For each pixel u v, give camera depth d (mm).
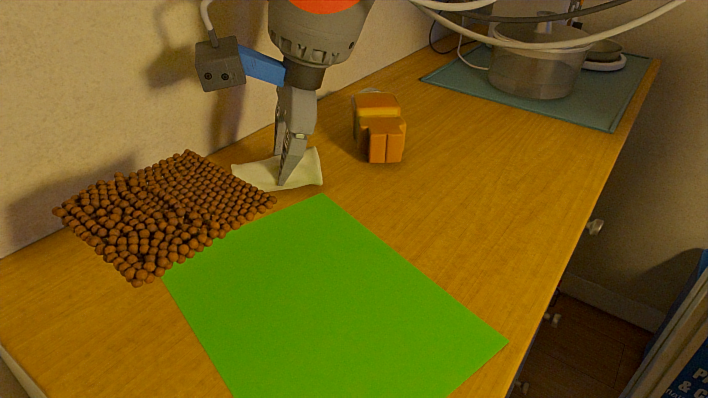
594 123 810
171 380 383
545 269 505
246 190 426
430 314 448
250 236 535
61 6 457
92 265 489
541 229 563
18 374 486
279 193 608
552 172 673
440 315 447
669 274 1385
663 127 1210
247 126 736
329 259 506
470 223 568
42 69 464
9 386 560
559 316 957
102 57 508
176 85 600
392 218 572
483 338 426
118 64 526
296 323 434
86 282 469
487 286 482
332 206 587
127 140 570
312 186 624
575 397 1305
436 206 595
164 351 405
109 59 516
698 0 1048
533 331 438
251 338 418
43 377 381
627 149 1288
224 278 478
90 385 377
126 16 514
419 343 420
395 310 450
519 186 640
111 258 340
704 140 1169
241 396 372
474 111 840
